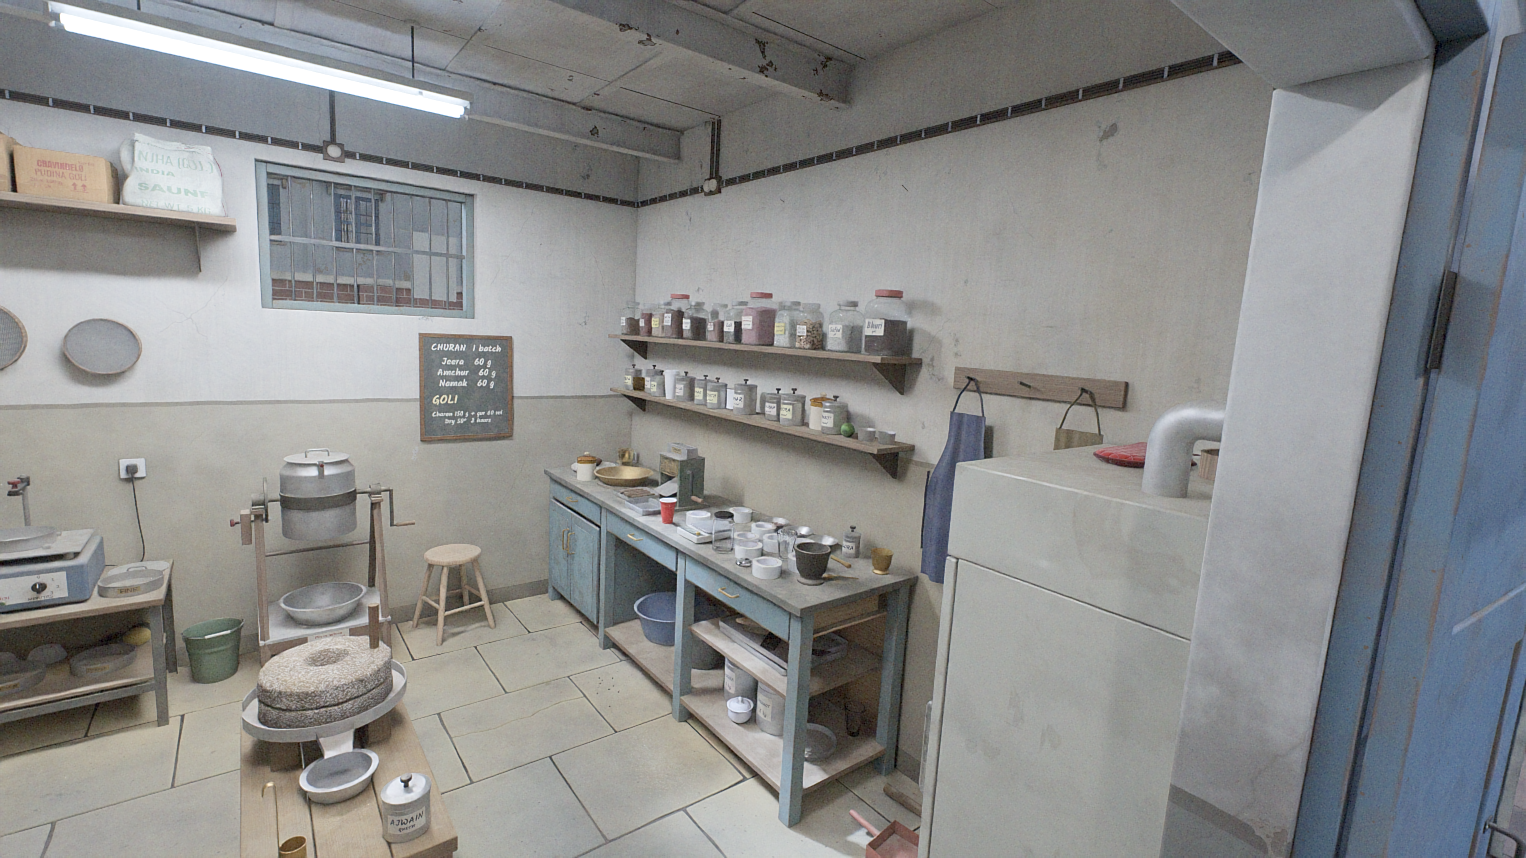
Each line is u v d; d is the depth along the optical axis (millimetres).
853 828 2414
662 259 4114
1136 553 1106
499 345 3920
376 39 2786
